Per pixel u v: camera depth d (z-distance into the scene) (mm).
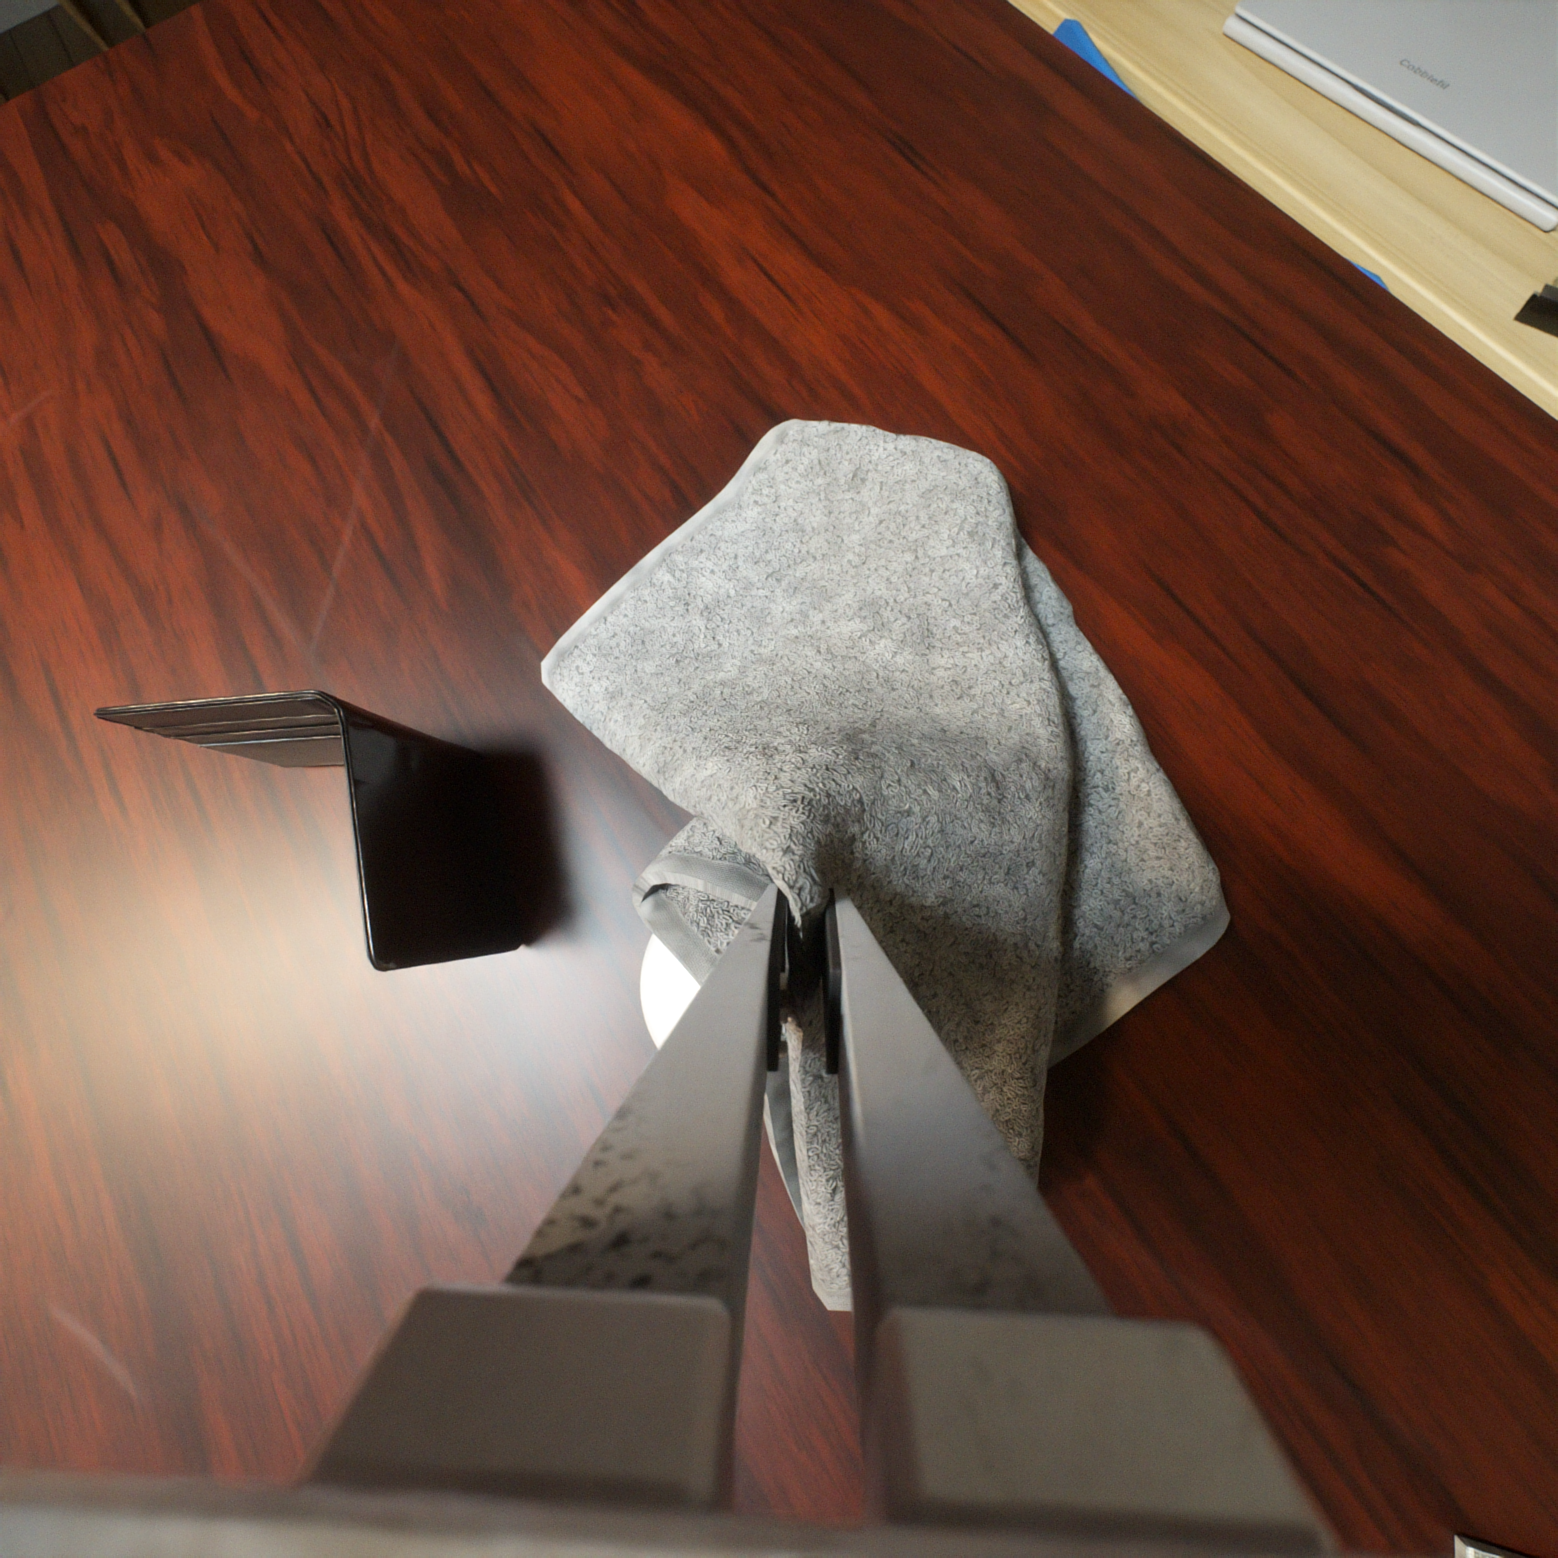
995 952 157
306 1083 199
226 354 281
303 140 313
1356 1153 172
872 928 139
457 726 226
